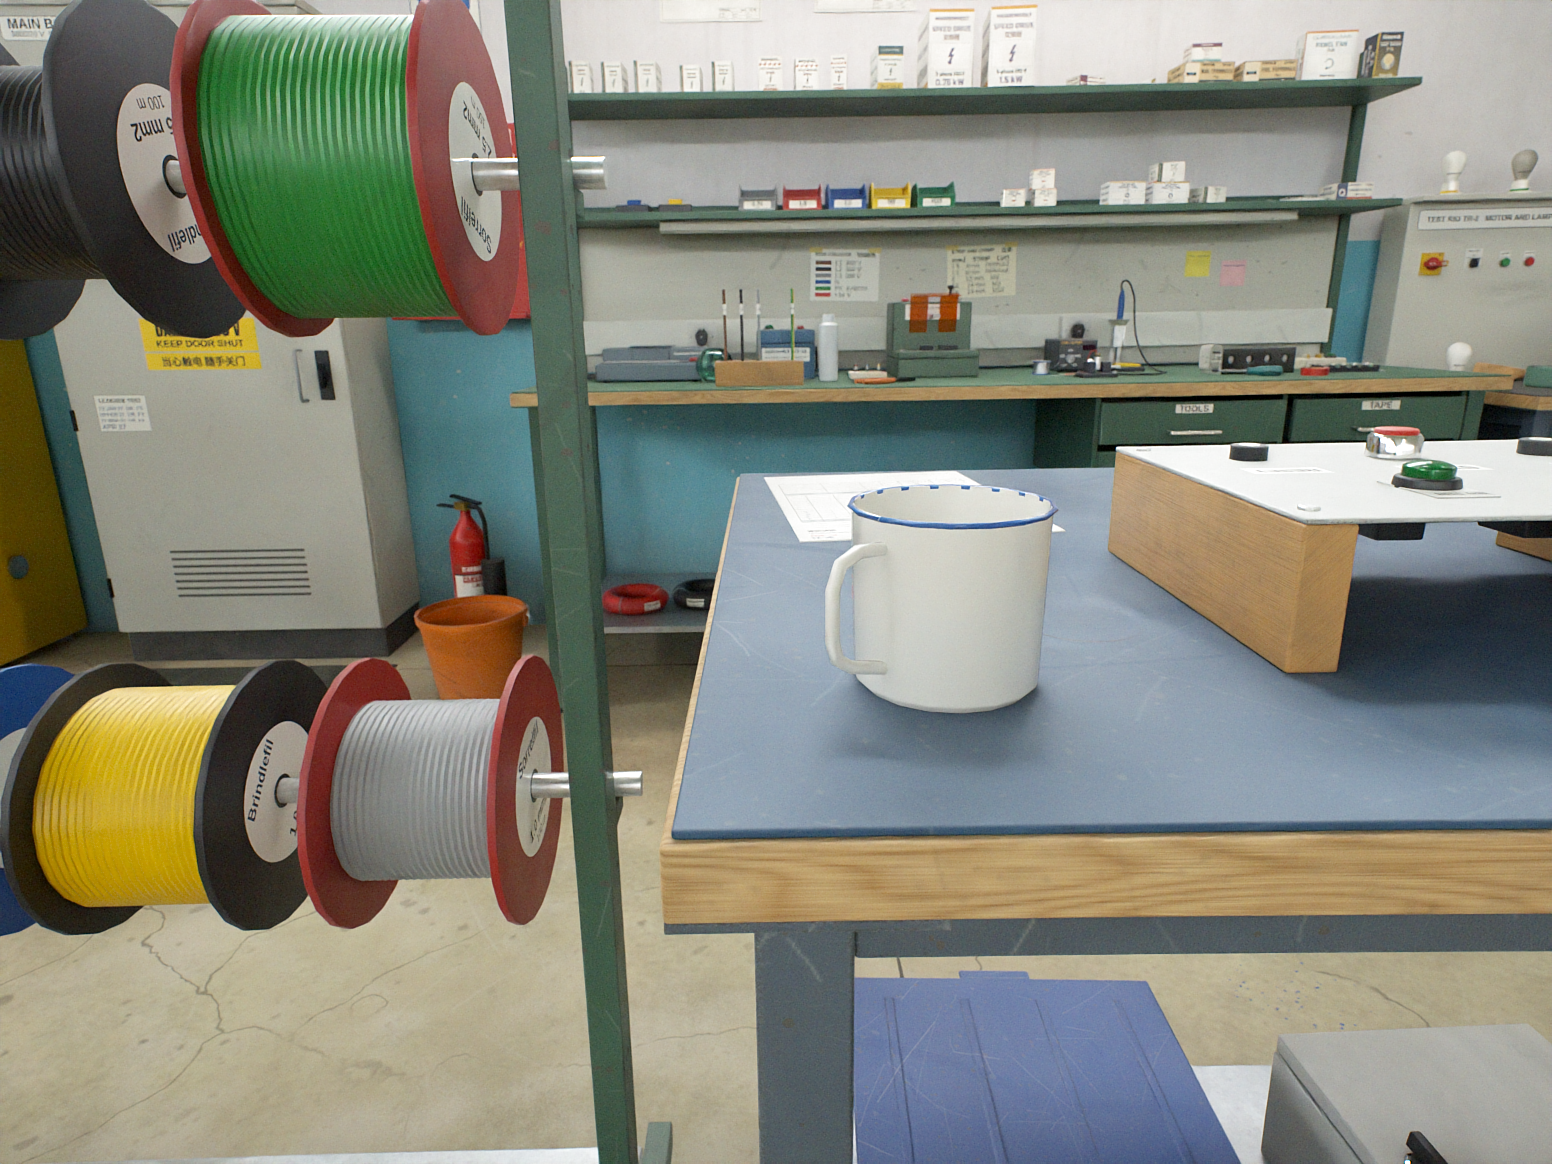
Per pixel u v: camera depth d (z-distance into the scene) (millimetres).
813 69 2566
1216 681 434
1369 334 2925
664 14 2729
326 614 2863
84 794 733
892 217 2636
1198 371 2592
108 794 733
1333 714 397
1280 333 2889
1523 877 316
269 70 595
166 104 683
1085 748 369
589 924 793
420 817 748
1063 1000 913
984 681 396
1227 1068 1049
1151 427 2292
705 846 313
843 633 506
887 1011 900
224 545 2804
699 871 314
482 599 2688
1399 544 678
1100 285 2881
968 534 376
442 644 2442
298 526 2790
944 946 375
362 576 2832
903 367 2511
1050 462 2673
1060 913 319
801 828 315
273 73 594
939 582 384
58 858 735
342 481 2755
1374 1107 824
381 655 2932
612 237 2834
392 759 757
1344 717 394
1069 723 392
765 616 537
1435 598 552
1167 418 2286
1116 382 2250
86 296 2613
